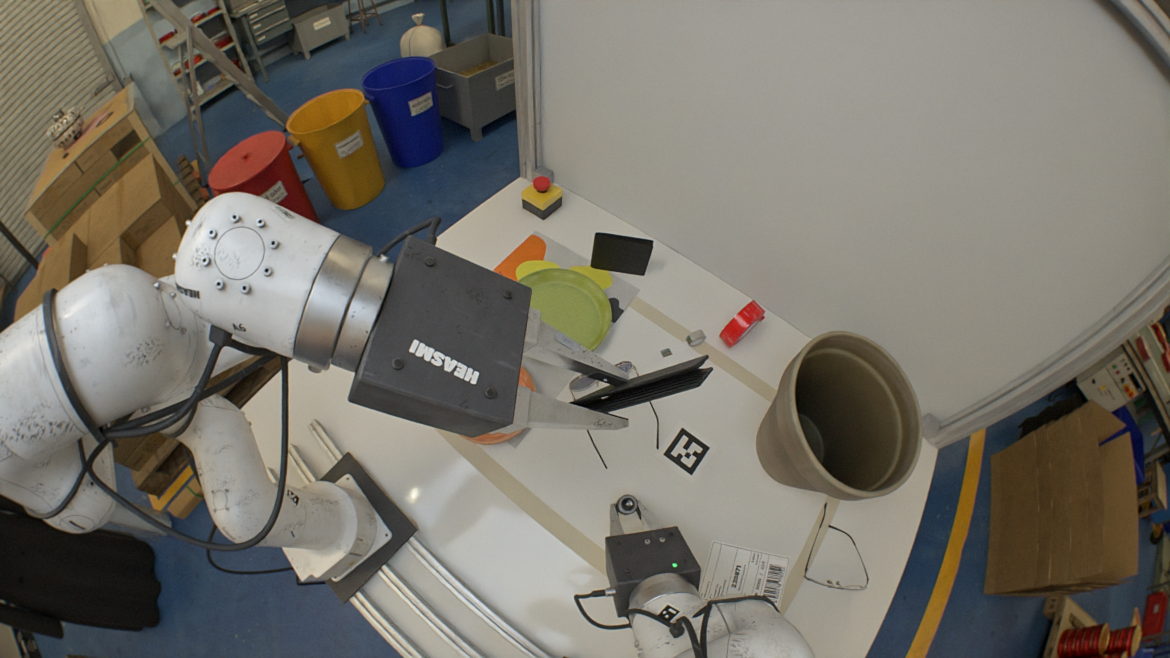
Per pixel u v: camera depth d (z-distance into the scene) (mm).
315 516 390
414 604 465
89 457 130
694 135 642
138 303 125
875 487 425
